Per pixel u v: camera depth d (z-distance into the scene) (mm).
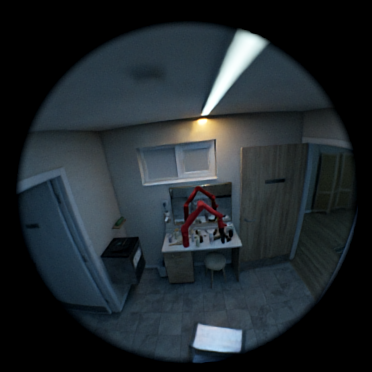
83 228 1501
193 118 1881
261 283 2168
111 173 2150
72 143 1442
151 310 1956
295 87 773
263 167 1878
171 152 2186
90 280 1651
